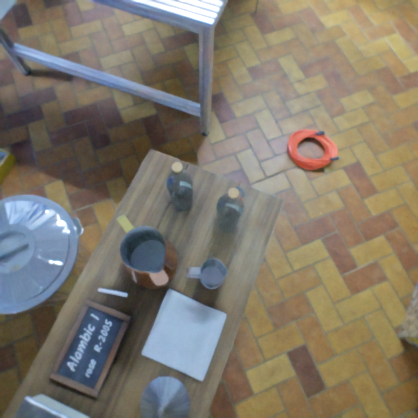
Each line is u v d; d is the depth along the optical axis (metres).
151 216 0.998
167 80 2.224
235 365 1.653
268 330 1.710
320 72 2.265
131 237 0.802
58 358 0.854
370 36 2.378
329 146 2.028
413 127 2.132
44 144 2.048
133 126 2.102
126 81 1.940
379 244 1.871
